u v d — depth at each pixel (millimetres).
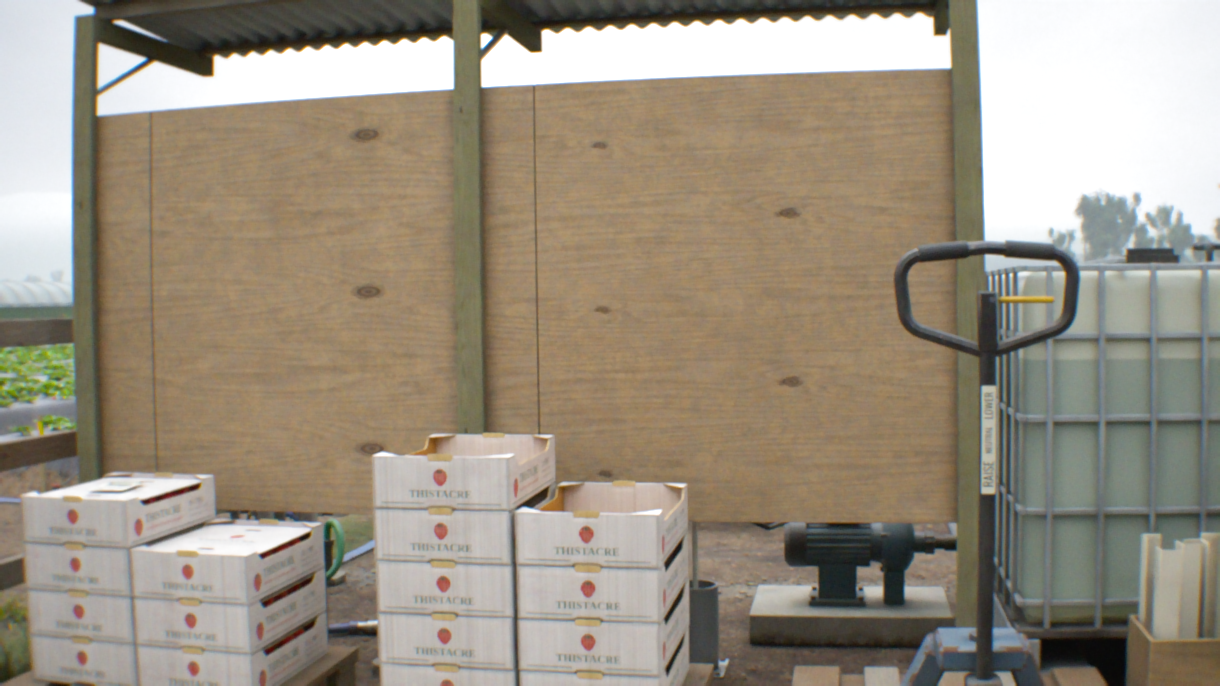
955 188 3169
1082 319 3166
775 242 3288
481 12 3558
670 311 3342
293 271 3531
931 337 2233
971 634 2318
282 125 3526
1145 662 2811
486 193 3423
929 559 5157
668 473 3356
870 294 3248
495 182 3417
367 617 4346
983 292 2212
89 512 2990
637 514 2742
